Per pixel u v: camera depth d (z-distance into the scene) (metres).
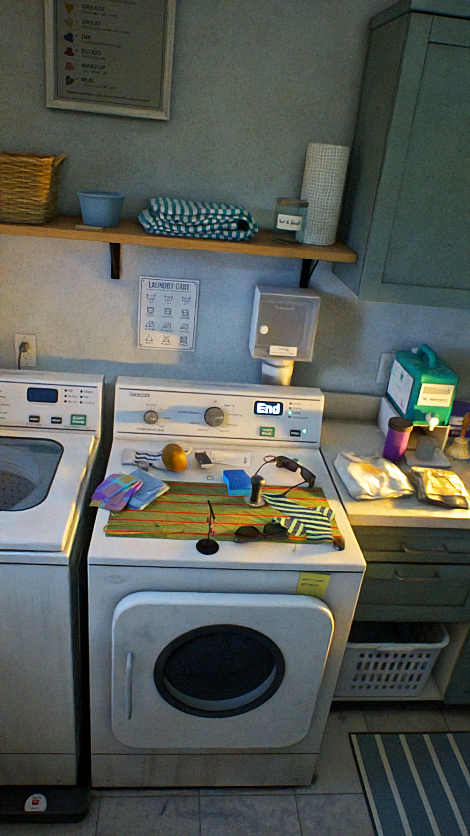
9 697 1.565
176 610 1.408
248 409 1.921
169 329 2.020
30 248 1.878
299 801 1.801
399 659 1.946
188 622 1.427
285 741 1.646
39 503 1.492
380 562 1.757
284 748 1.734
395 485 1.757
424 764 1.945
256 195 1.856
